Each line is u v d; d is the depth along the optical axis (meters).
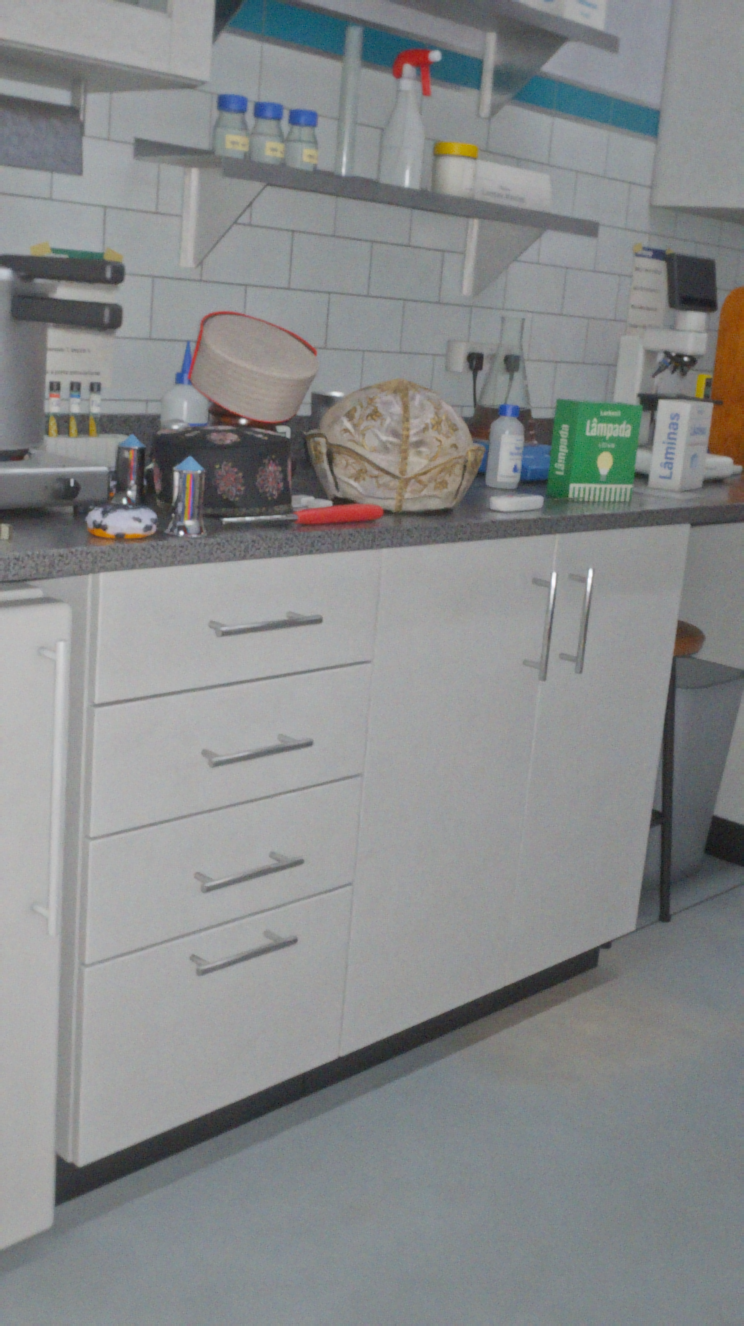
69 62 1.870
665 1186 2.054
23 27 1.755
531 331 3.060
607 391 3.302
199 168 2.328
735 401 3.267
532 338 3.067
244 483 1.843
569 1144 2.142
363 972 2.132
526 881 2.387
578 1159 2.105
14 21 1.745
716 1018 2.582
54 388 2.119
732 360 3.267
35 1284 1.737
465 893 2.271
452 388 2.921
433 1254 1.861
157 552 1.644
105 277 1.609
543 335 3.091
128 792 1.731
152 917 1.804
